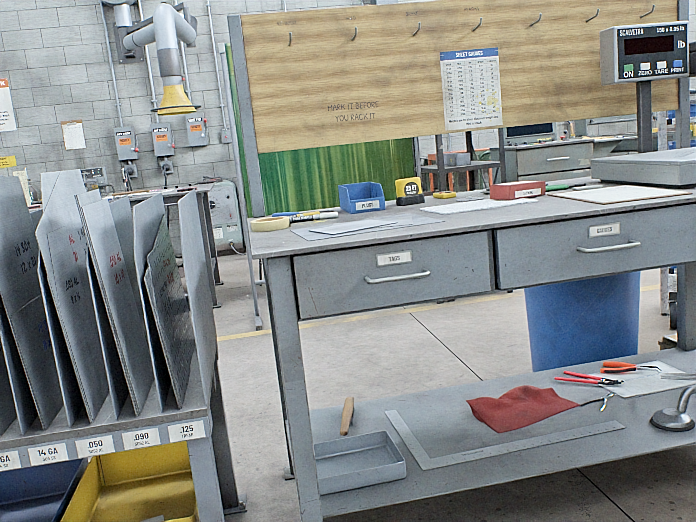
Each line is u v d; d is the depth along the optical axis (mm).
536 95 2130
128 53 6862
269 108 1989
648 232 1478
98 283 1349
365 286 1383
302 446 1433
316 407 2696
